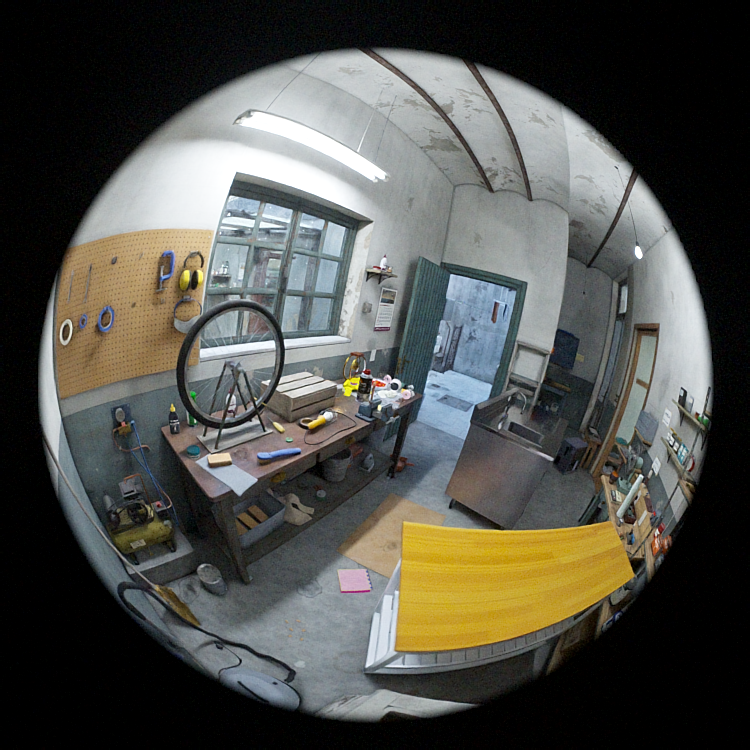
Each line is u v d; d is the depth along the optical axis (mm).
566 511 2426
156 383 1136
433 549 888
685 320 822
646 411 1821
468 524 2242
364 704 224
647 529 765
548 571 738
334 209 1945
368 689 620
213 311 1040
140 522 877
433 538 943
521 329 3222
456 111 1277
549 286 2902
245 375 1243
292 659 791
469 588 709
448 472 3032
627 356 2854
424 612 613
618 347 3700
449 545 913
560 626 670
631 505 1193
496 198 2956
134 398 1020
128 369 939
